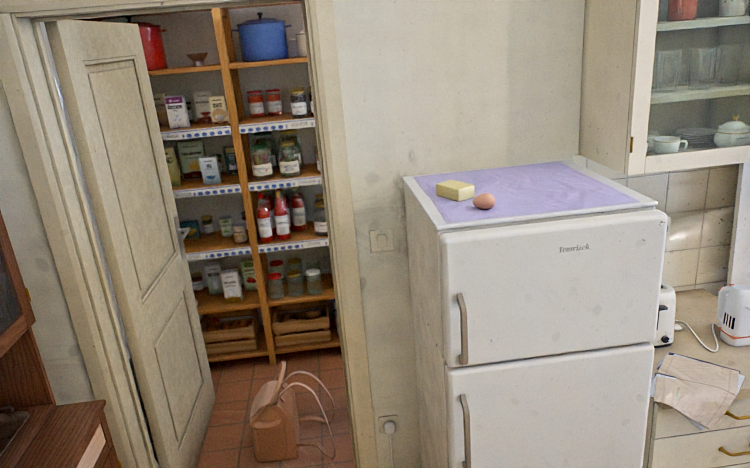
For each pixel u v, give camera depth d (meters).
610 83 1.680
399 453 2.285
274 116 3.246
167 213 2.715
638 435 1.571
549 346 1.443
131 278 2.180
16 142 1.742
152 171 2.560
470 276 1.354
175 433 2.527
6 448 1.604
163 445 2.348
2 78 1.665
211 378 3.180
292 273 3.418
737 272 2.049
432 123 1.858
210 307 3.397
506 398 1.482
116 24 2.295
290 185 3.168
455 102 1.843
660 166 1.647
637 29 1.515
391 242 1.972
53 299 1.920
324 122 1.809
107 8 1.646
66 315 1.943
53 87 1.790
